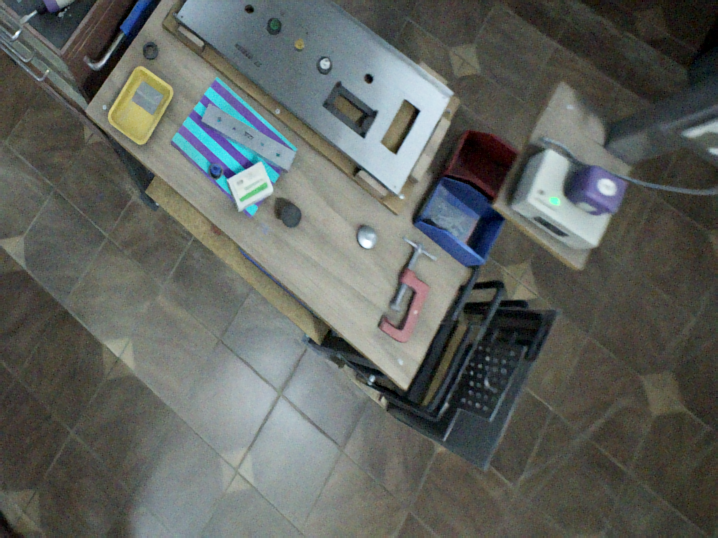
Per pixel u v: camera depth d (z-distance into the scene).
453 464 1.650
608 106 1.885
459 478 1.642
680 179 1.822
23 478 1.672
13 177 1.879
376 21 1.973
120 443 1.687
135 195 1.856
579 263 0.758
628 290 1.749
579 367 1.702
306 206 0.998
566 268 1.768
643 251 1.774
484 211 0.957
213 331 1.753
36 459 1.682
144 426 1.696
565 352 1.713
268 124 1.029
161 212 1.840
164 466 1.670
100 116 1.045
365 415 1.687
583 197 0.697
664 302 1.739
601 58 1.920
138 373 1.730
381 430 1.676
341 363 1.629
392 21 1.971
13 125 1.920
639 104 1.881
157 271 1.798
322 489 1.646
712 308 1.732
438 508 1.626
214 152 1.020
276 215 0.996
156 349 1.745
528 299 1.750
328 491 1.643
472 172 1.000
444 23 1.965
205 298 1.776
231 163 1.015
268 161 1.005
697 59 1.881
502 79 1.913
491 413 1.028
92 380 1.729
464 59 1.936
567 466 1.643
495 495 1.630
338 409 1.692
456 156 1.008
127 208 1.846
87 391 1.722
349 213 0.994
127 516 1.642
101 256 1.813
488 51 1.937
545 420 1.671
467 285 1.269
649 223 1.793
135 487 1.659
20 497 1.660
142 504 1.648
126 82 1.059
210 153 1.020
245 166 1.013
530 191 0.732
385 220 0.989
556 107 0.808
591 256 1.774
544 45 1.937
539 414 1.675
